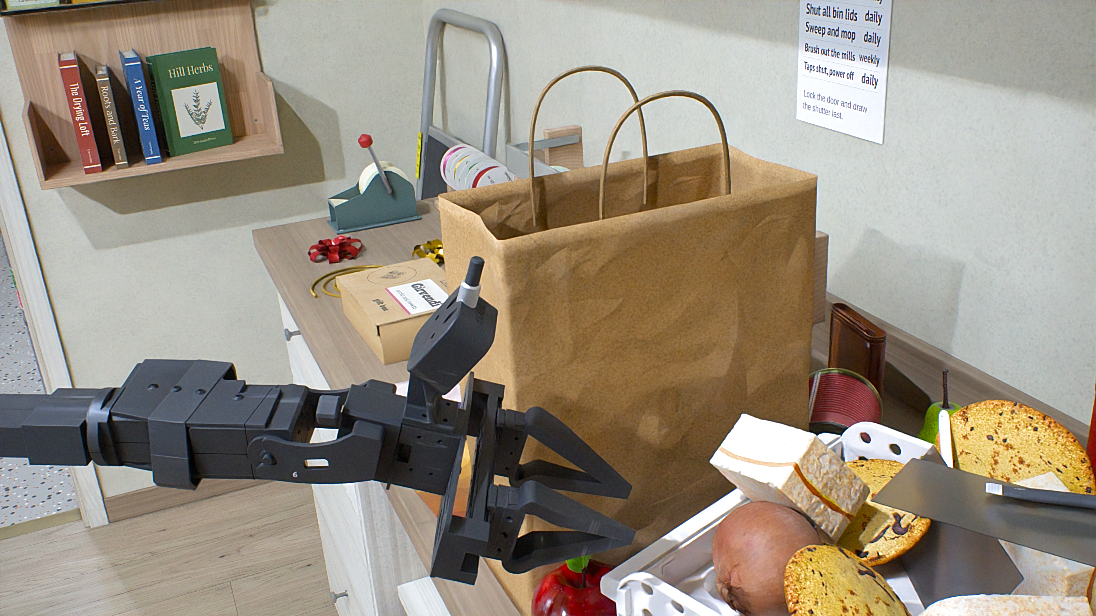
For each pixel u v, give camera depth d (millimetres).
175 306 2495
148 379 614
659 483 807
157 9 2250
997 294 967
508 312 701
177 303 2494
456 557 550
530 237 688
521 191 816
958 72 955
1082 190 857
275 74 2405
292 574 2362
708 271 757
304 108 2457
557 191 829
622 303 736
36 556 2491
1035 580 611
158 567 2419
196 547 2484
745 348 796
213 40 2316
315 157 2507
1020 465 681
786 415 837
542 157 1906
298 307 1452
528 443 743
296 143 2478
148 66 2196
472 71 2235
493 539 580
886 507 699
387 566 1491
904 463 763
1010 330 962
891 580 684
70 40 2204
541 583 753
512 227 823
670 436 795
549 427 637
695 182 881
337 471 583
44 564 2458
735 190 872
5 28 2160
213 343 2562
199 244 2467
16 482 2817
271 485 2721
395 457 592
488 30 2015
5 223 2275
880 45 1041
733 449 703
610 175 844
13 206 2269
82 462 590
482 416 681
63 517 2638
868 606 599
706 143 1396
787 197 764
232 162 2434
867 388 975
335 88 2470
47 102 2226
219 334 2561
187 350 2543
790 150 1222
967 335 1015
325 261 1622
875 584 619
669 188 872
